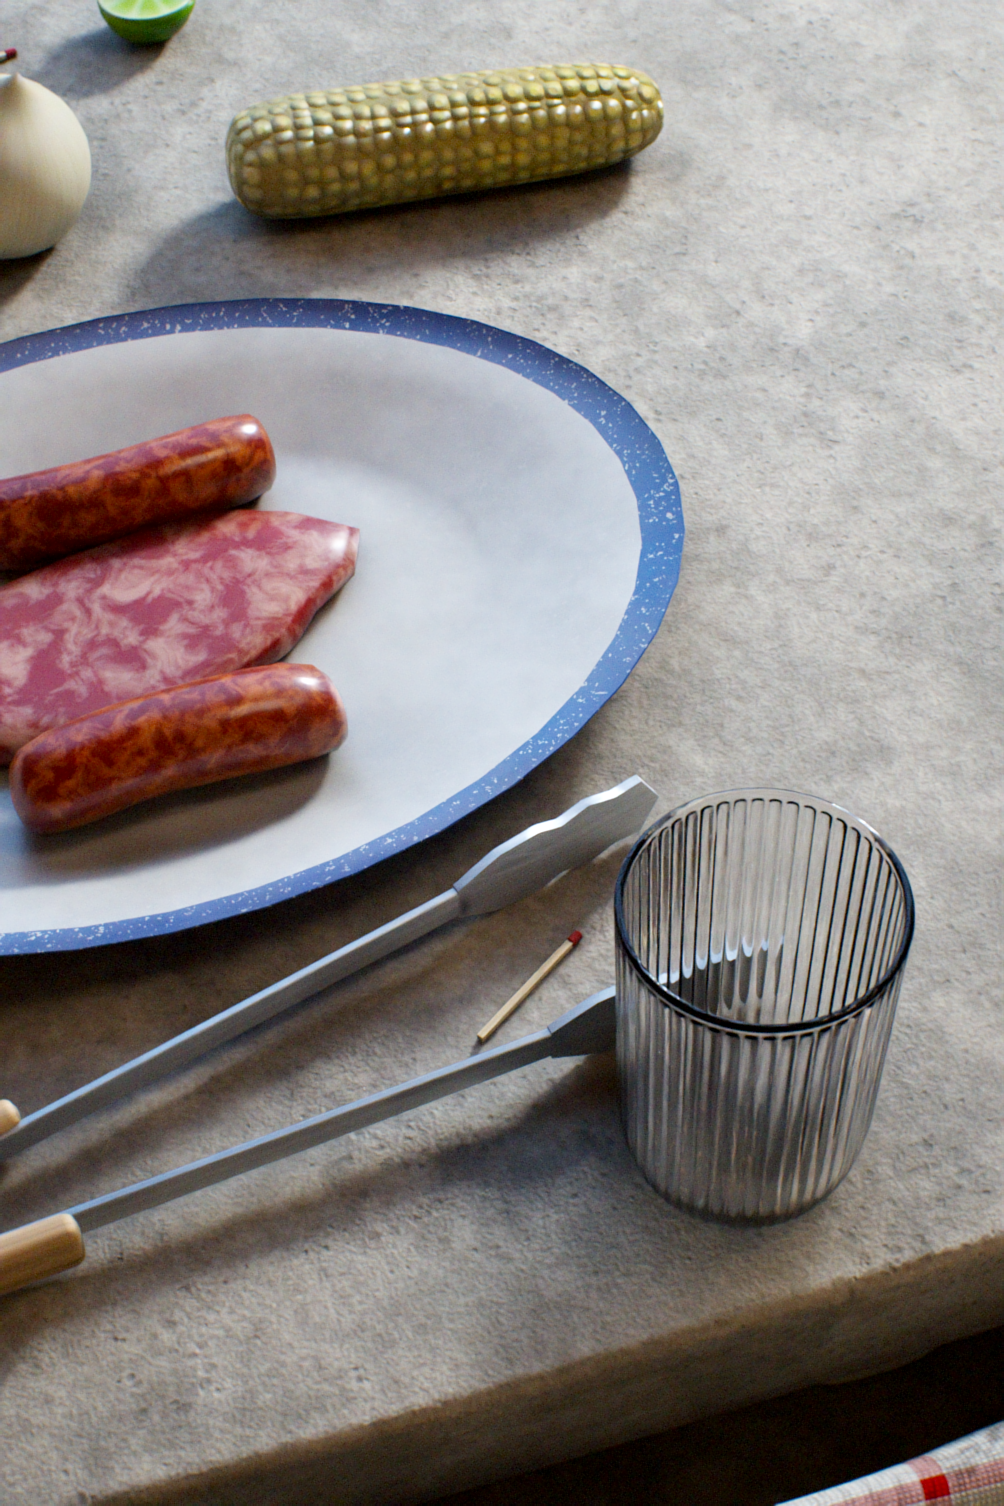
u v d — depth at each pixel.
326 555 1.022
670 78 1.207
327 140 1.121
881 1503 0.836
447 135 1.129
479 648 1.010
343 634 1.017
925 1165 0.889
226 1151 0.871
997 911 0.947
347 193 1.132
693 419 1.084
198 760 0.951
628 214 1.155
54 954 0.939
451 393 1.065
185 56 1.220
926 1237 0.873
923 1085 0.906
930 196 1.161
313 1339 0.854
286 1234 0.876
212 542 1.027
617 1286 0.865
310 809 0.964
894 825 0.968
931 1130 0.896
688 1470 1.278
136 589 1.014
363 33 1.228
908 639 1.018
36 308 1.125
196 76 1.211
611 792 0.943
